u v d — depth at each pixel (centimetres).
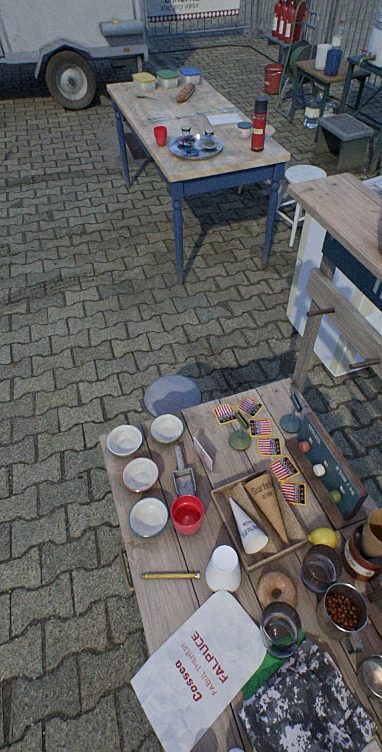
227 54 672.2
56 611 163.6
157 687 88.7
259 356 250.9
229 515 109.9
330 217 80.9
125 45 503.5
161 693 88.0
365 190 87.6
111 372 242.9
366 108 517.3
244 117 292.4
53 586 169.3
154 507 111.9
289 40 505.2
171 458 123.0
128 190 388.3
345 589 94.0
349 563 99.7
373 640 94.2
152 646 93.2
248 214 359.4
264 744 80.4
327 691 86.8
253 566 100.3
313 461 118.0
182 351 253.7
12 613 163.6
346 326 101.4
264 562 101.4
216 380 238.6
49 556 176.6
